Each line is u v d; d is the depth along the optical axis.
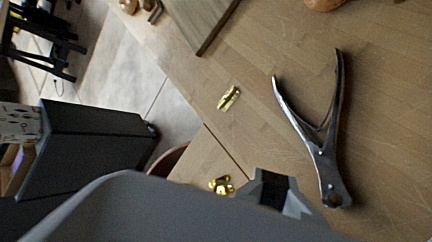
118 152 1.760
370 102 0.297
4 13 2.542
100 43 2.988
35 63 3.078
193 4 0.506
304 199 0.128
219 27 0.466
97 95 2.922
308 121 0.339
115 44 2.742
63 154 1.475
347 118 0.309
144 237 0.086
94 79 3.015
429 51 0.274
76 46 3.136
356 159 0.299
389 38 0.295
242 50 0.429
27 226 2.142
